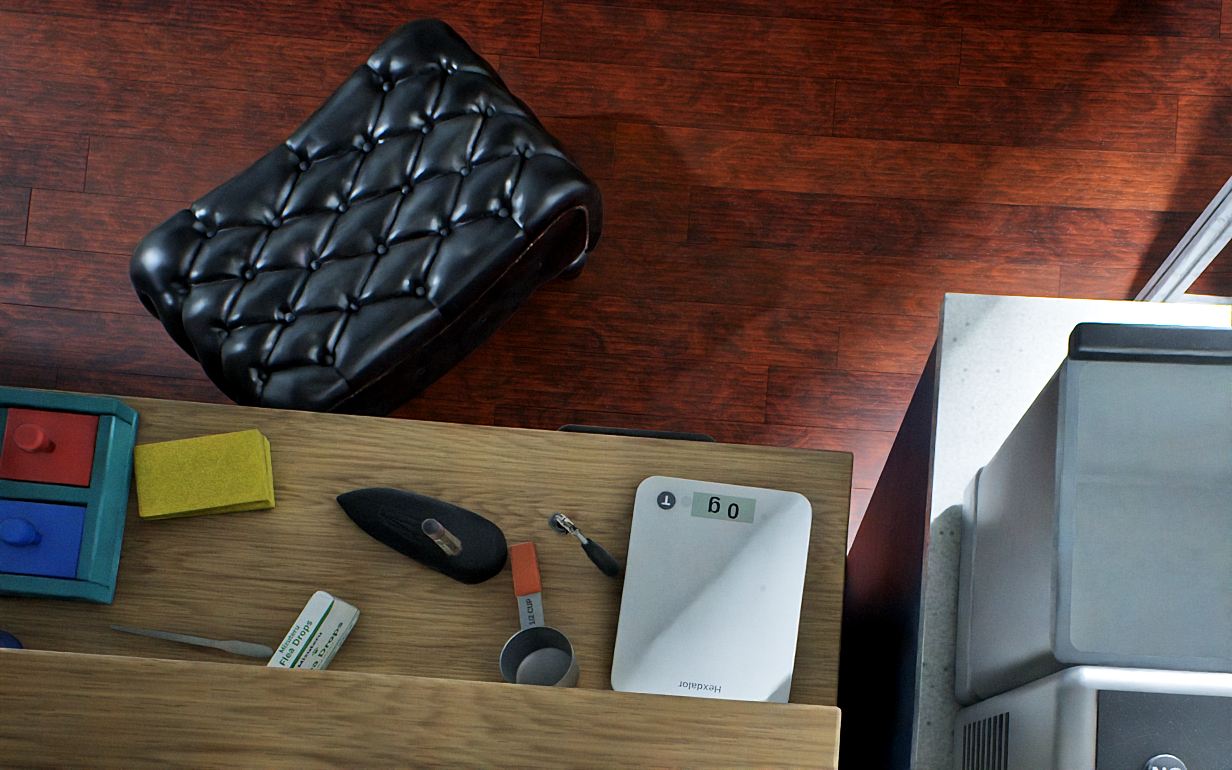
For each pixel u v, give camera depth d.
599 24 1.890
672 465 0.991
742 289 1.842
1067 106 1.867
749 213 1.855
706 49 1.884
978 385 0.892
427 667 0.974
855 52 1.880
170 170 1.870
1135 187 1.852
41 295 1.850
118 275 1.853
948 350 0.896
